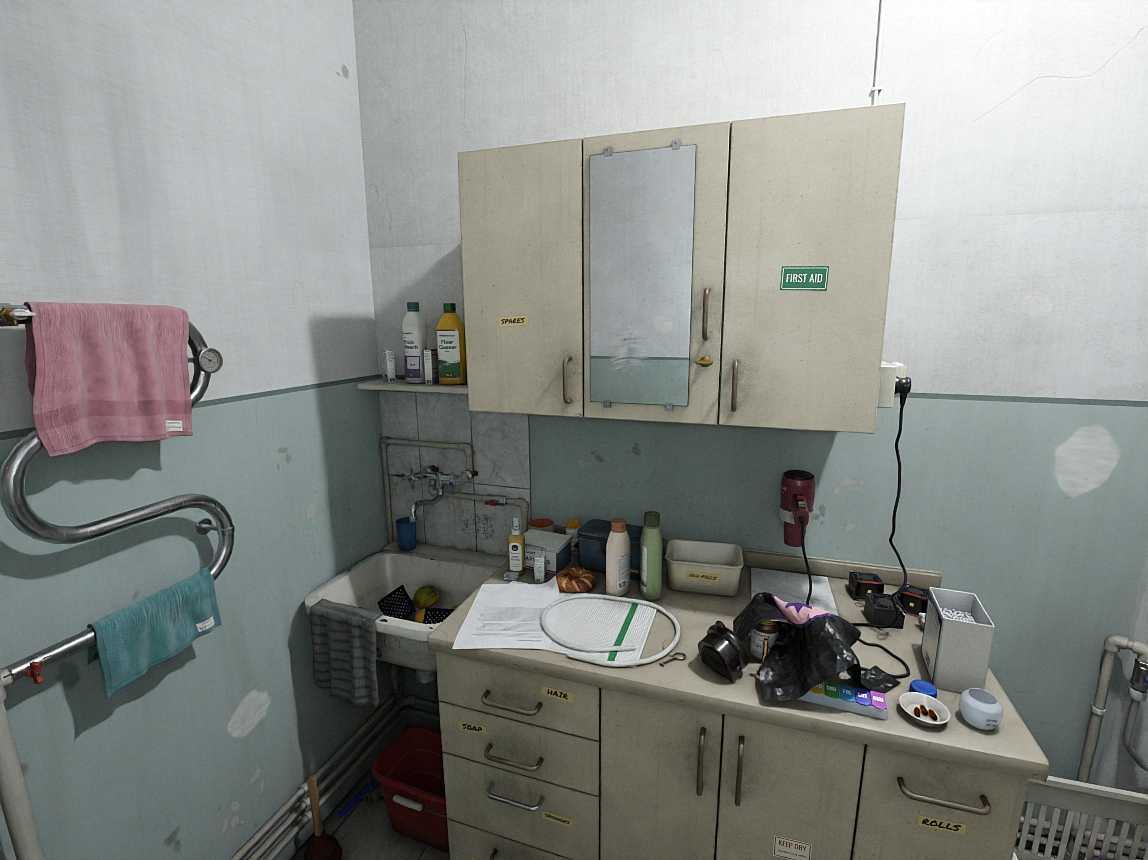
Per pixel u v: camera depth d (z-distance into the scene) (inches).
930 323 51.00
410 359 65.41
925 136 48.41
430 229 66.04
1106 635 50.92
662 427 61.25
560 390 48.34
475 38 59.91
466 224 48.30
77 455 40.26
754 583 56.00
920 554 54.98
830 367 40.90
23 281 36.64
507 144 60.99
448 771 50.70
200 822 51.13
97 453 41.53
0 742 33.96
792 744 39.14
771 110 51.98
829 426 41.69
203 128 47.93
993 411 50.62
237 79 50.70
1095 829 47.64
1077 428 48.72
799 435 56.66
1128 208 44.74
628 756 43.89
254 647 56.10
